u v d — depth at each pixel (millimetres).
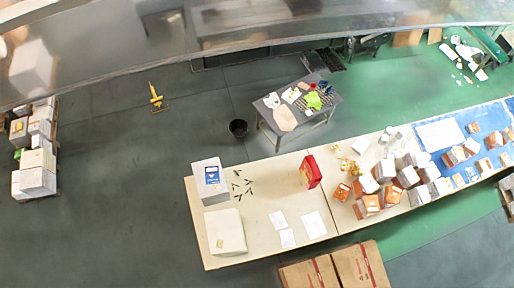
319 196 4090
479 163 4200
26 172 4350
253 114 5560
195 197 4064
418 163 3945
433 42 6606
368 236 4548
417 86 5958
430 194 4001
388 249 4440
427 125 4637
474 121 4700
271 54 6242
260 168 4273
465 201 4783
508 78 6240
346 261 3633
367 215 3659
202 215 3951
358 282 3500
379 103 5725
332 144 4457
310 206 4025
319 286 3499
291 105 4713
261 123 5311
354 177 4219
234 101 5685
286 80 5930
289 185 4162
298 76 5982
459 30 6950
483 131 4608
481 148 4449
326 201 4063
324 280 3534
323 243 4508
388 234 4555
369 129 5451
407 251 4412
